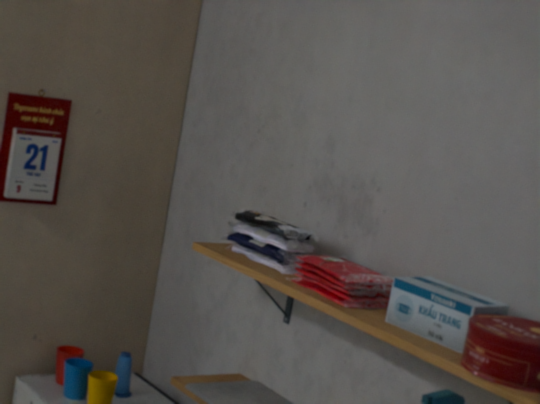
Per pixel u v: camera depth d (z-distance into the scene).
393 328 1.823
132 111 2.668
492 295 1.856
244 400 2.254
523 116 1.823
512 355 1.563
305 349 2.282
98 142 2.630
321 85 2.293
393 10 2.116
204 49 2.699
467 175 1.924
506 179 1.847
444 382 1.938
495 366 1.577
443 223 1.966
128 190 2.711
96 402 2.411
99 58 2.582
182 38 2.708
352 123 2.200
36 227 2.579
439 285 1.842
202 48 2.707
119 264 2.742
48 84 2.517
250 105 2.512
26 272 2.589
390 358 2.061
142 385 2.682
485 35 1.908
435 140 1.997
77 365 2.529
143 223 2.758
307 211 2.306
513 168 1.835
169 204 2.795
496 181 1.865
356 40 2.206
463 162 1.934
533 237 1.789
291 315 2.330
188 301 2.687
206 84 2.680
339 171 2.225
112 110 2.634
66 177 2.598
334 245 2.223
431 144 2.005
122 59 2.620
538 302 1.771
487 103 1.894
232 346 2.512
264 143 2.455
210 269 2.611
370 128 2.152
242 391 2.313
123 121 2.659
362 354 2.129
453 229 1.944
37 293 2.619
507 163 1.847
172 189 2.787
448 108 1.974
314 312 2.264
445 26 1.993
